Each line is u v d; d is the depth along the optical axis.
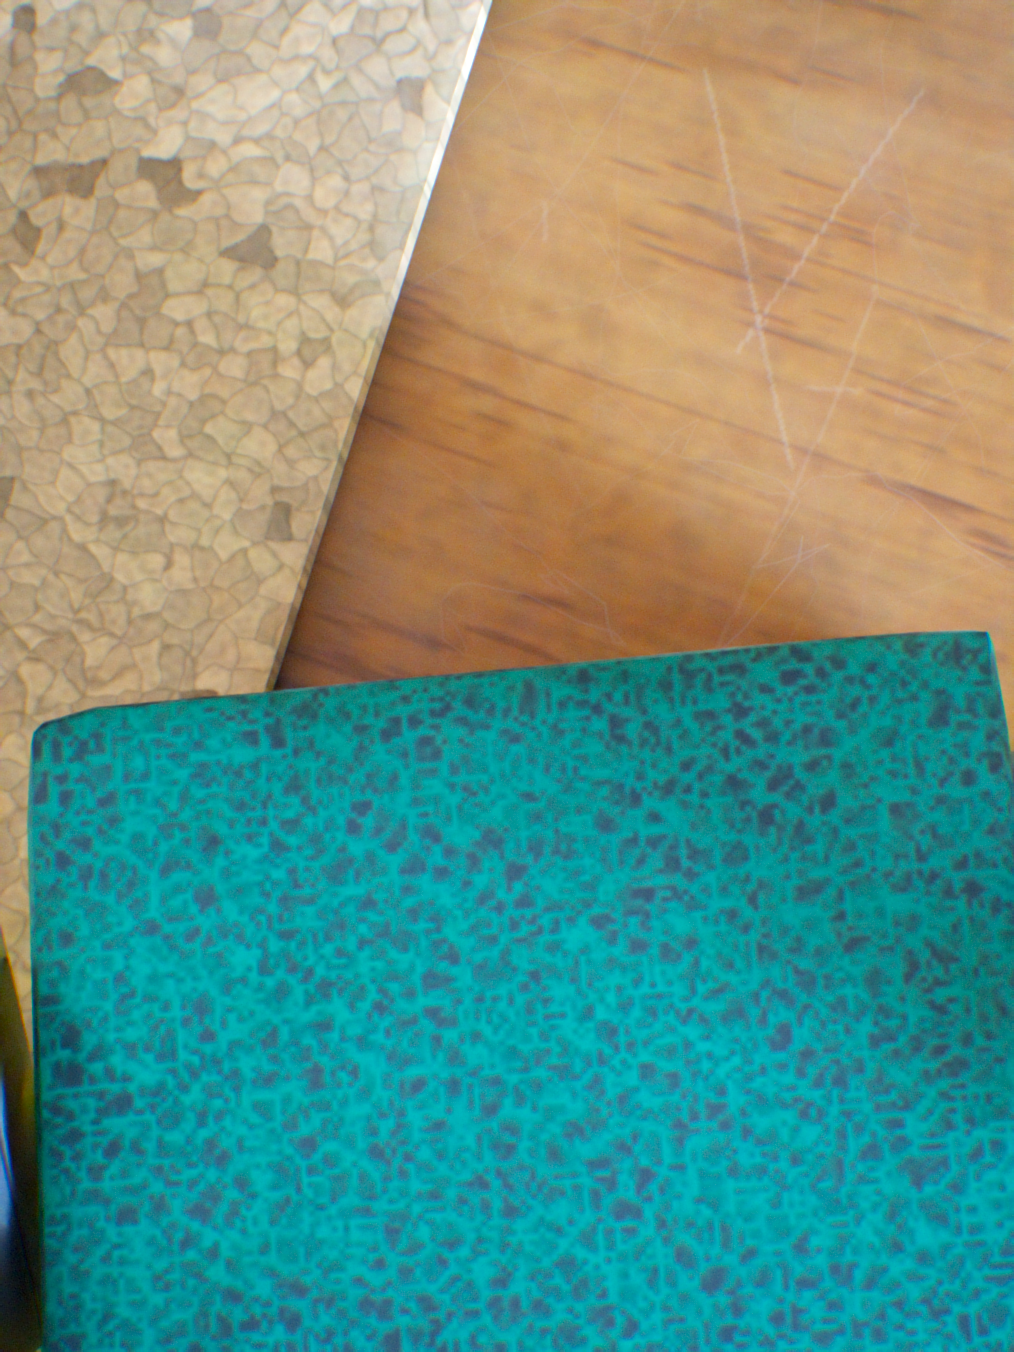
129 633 0.321
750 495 0.319
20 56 0.337
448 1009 0.278
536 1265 0.272
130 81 0.335
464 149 0.332
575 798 0.281
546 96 0.332
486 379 0.326
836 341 0.322
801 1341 0.269
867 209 0.325
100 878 0.283
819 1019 0.274
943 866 0.276
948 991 0.274
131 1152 0.277
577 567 0.320
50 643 0.322
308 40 0.334
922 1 0.329
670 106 0.330
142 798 0.285
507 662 0.319
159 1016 0.280
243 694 0.287
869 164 0.326
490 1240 0.273
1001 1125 0.271
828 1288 0.269
